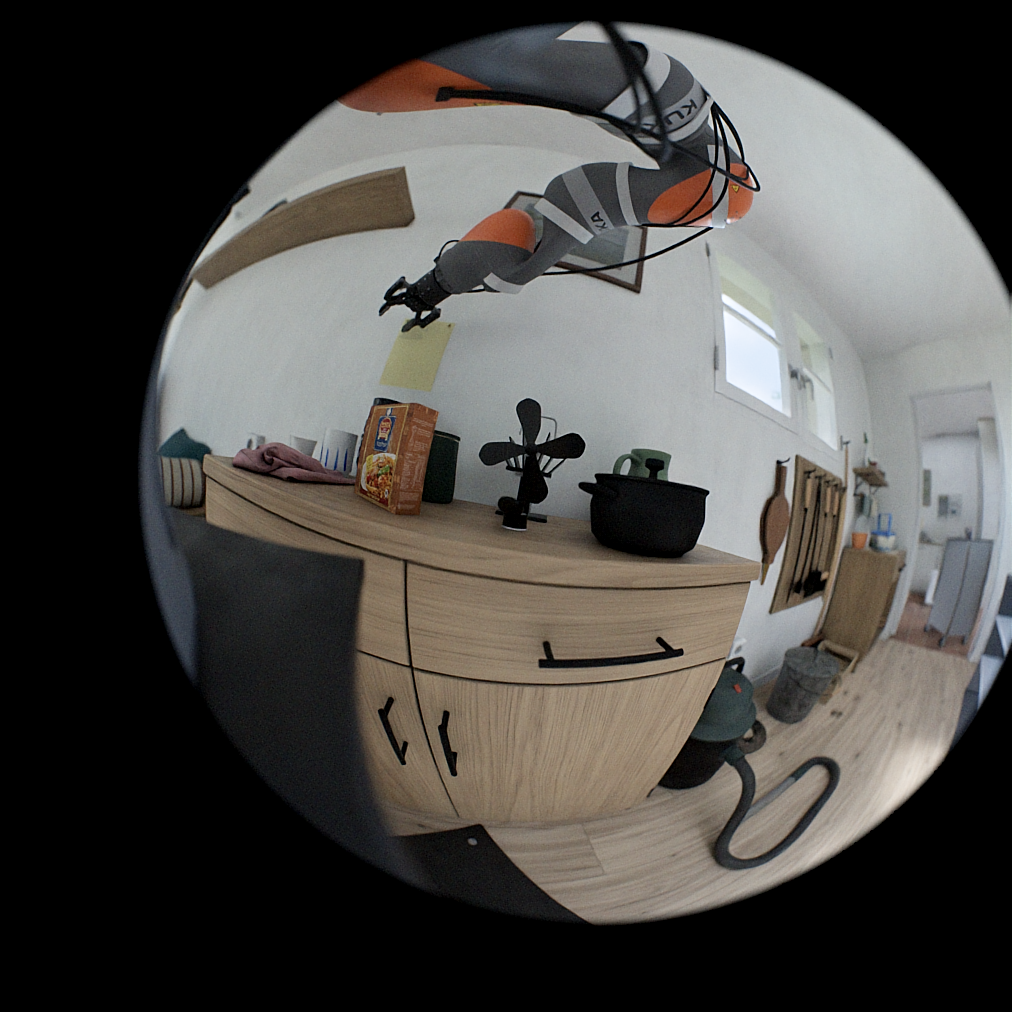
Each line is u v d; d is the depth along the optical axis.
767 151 0.321
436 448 0.381
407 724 0.168
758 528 0.790
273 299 0.274
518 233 0.306
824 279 0.942
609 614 0.252
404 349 0.481
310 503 0.157
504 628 0.219
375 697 0.161
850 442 1.138
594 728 0.242
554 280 0.596
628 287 0.649
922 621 0.769
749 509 0.775
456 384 0.525
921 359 0.787
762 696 0.752
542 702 0.225
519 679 0.220
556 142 0.536
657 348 0.682
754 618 0.797
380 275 0.440
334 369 0.417
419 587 0.197
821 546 0.893
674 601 0.276
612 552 0.292
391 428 0.252
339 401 0.427
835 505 0.939
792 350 0.929
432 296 0.372
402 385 0.483
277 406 0.345
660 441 0.672
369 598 0.178
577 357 0.611
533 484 0.417
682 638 0.280
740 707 0.392
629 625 0.258
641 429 0.656
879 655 0.702
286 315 0.320
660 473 0.513
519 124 0.393
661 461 0.353
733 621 0.308
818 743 0.335
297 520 0.148
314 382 0.395
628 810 0.272
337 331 0.410
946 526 1.214
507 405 0.560
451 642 0.202
